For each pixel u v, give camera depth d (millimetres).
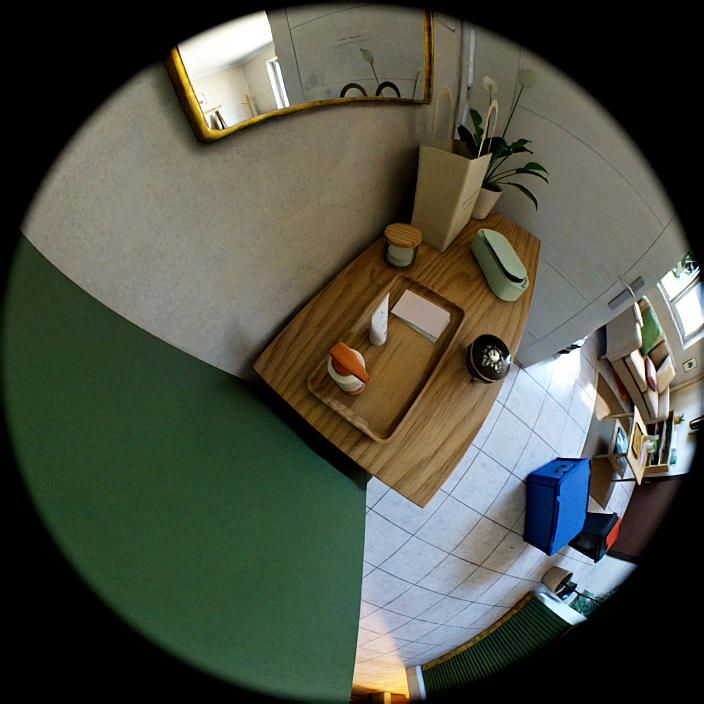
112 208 63
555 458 861
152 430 82
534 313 798
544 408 1016
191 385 177
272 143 152
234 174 153
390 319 380
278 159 177
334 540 120
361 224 421
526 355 1047
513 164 352
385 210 451
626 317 667
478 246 404
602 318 443
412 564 776
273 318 397
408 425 320
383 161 310
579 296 508
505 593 479
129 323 131
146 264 137
